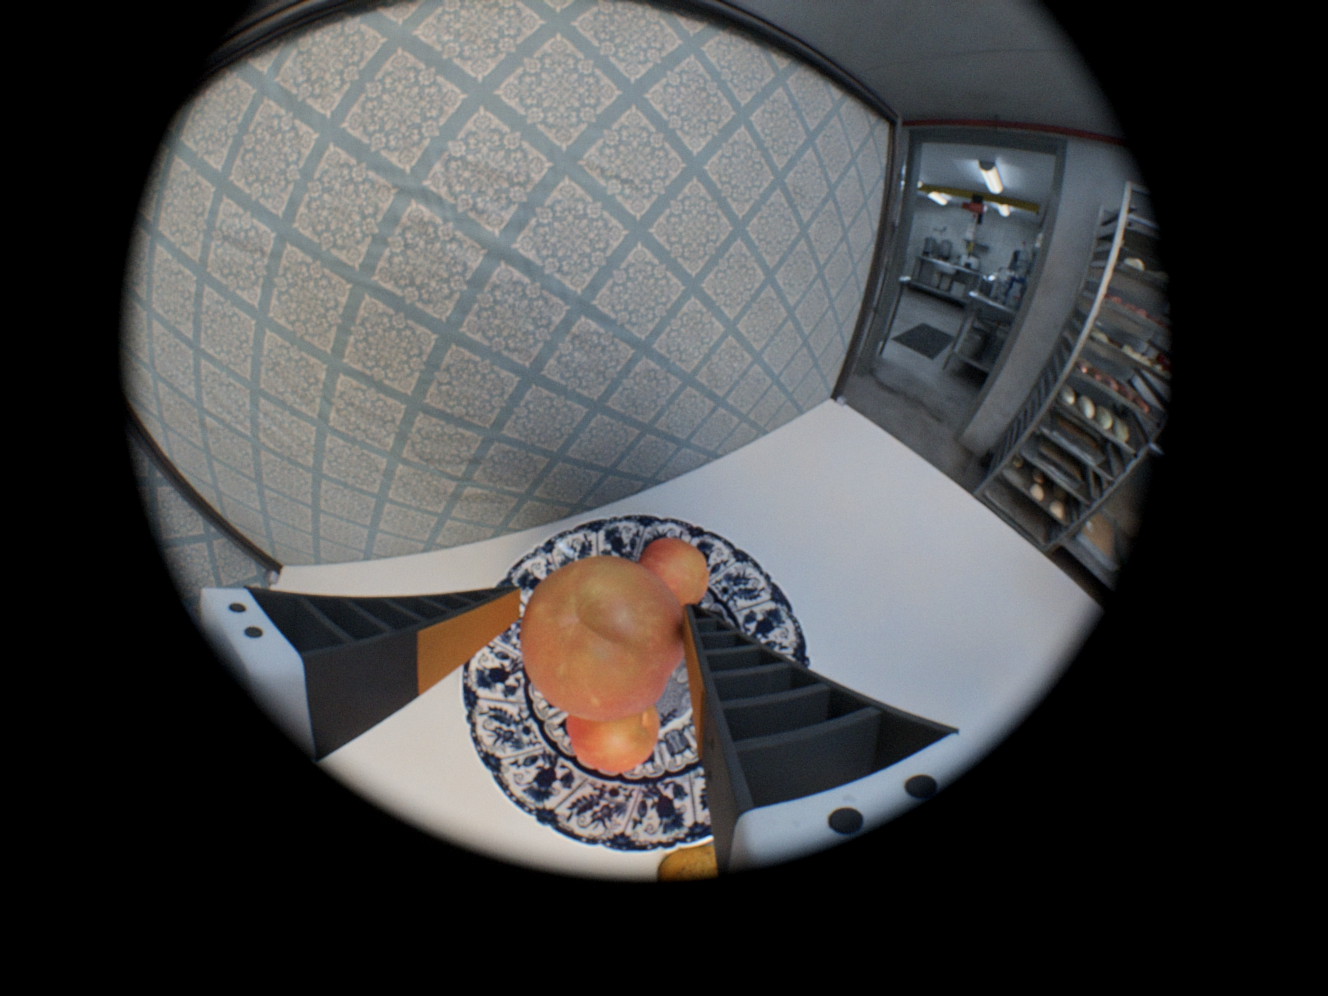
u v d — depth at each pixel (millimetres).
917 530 276
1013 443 675
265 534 148
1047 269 593
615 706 55
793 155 261
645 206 227
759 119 226
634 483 400
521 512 331
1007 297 1473
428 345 198
